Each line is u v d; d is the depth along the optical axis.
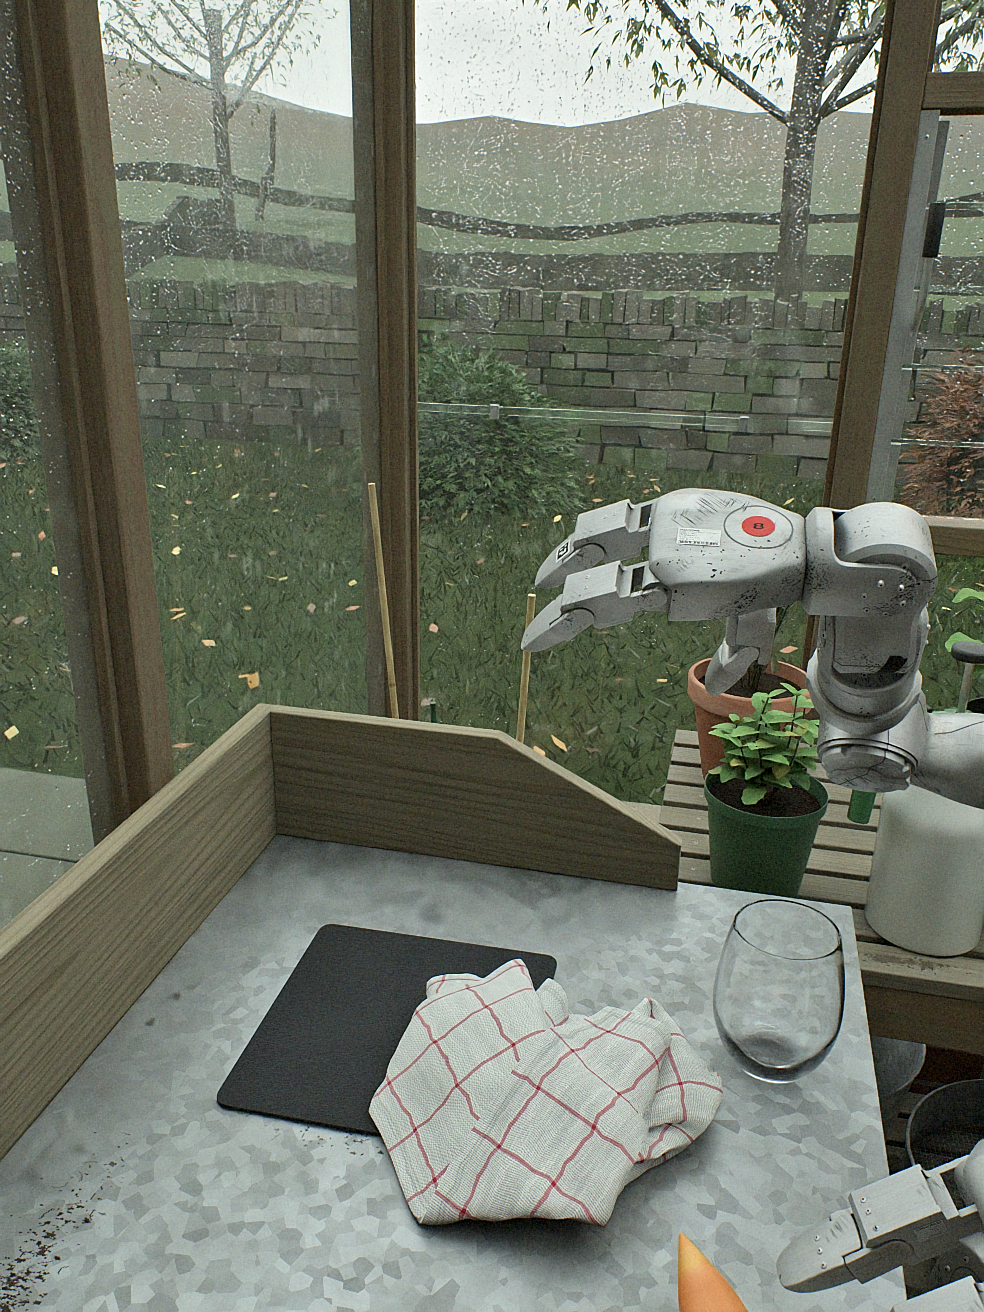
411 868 1.041
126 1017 0.831
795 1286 0.464
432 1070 0.729
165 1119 0.734
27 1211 0.662
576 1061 0.703
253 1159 0.703
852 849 1.248
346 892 1.000
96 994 0.792
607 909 0.981
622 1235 0.653
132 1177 0.688
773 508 0.593
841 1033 0.828
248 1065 0.779
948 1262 0.869
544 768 0.999
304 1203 0.671
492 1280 0.623
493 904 0.986
